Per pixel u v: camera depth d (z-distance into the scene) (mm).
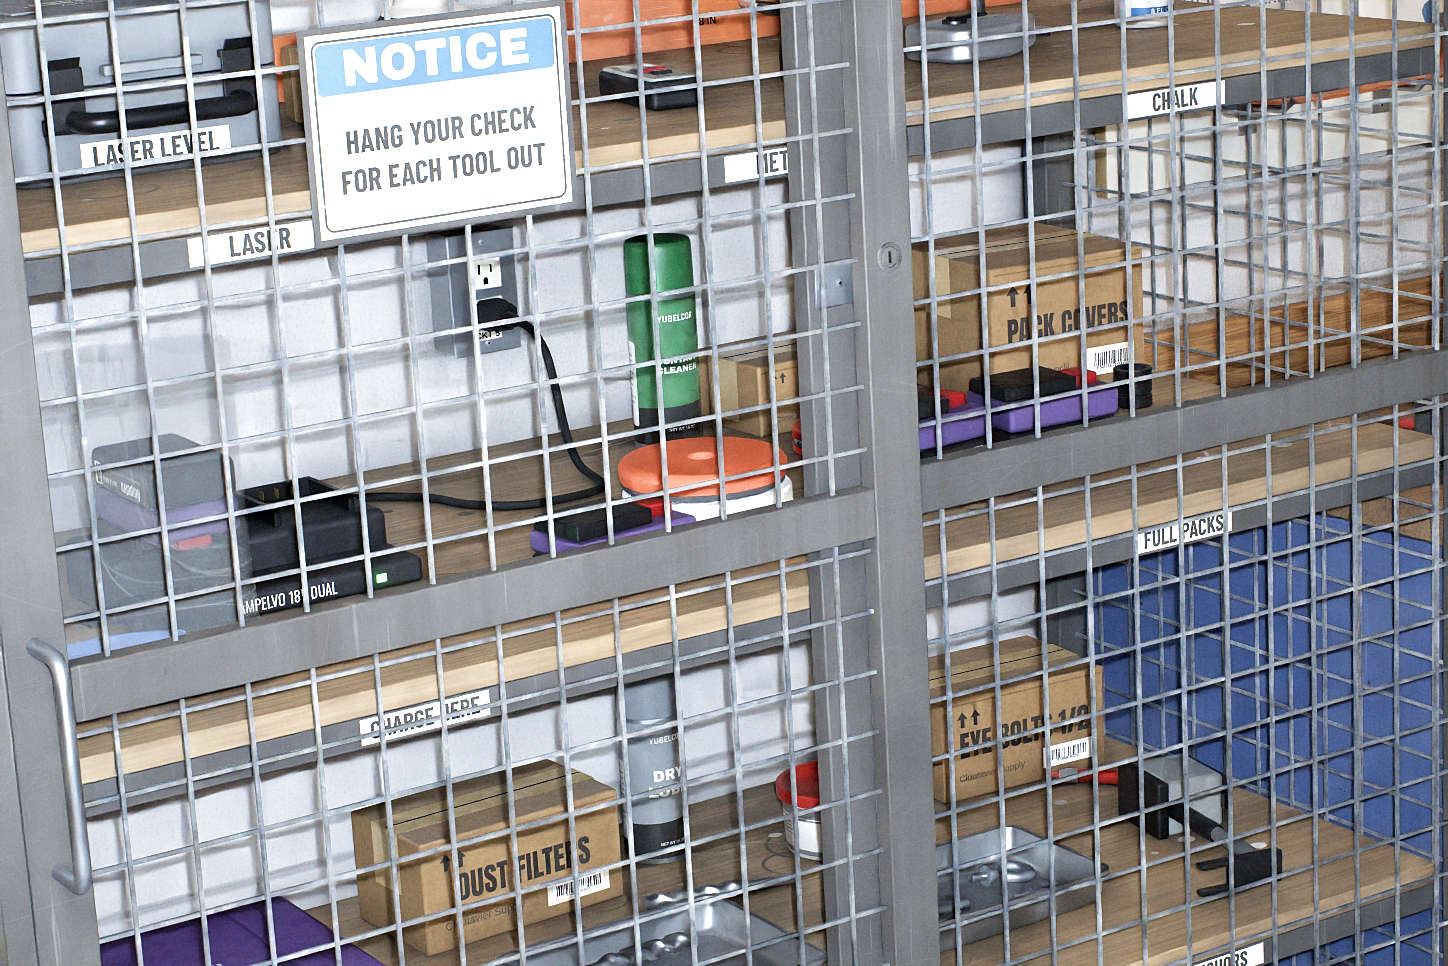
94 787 2314
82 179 2410
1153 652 3537
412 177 2257
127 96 2416
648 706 3159
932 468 2586
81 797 2145
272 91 2481
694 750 3356
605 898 3108
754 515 2462
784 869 3166
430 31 2244
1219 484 2860
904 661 2566
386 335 3073
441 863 2990
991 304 3154
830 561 2520
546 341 3170
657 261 3048
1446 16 2885
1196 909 3010
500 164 2293
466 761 3208
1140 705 2763
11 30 2361
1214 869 3104
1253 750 3423
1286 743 3376
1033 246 2609
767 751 3407
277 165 2443
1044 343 3192
